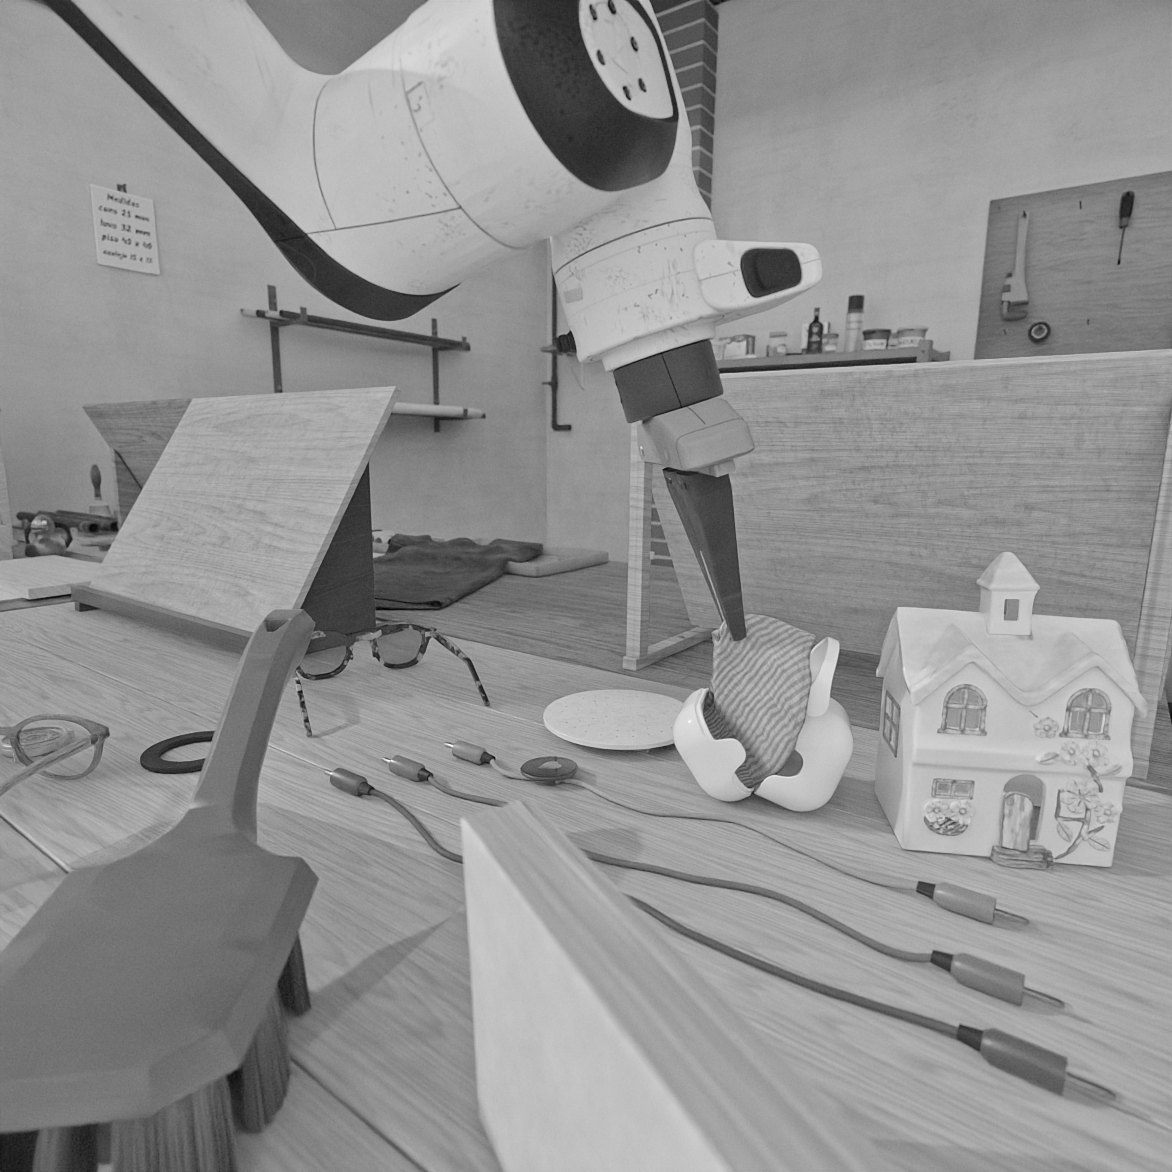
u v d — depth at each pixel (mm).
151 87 273
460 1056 259
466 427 3228
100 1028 196
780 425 625
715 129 2964
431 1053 260
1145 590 478
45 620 892
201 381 2285
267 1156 222
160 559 901
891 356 2387
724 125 2940
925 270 2596
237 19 285
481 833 204
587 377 3492
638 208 345
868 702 633
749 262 363
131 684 658
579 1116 159
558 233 356
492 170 279
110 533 1702
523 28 253
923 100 2526
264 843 397
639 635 714
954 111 2478
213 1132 204
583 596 1078
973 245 2500
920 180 2565
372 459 2841
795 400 602
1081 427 504
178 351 2219
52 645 782
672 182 352
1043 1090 248
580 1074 155
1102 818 375
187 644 792
